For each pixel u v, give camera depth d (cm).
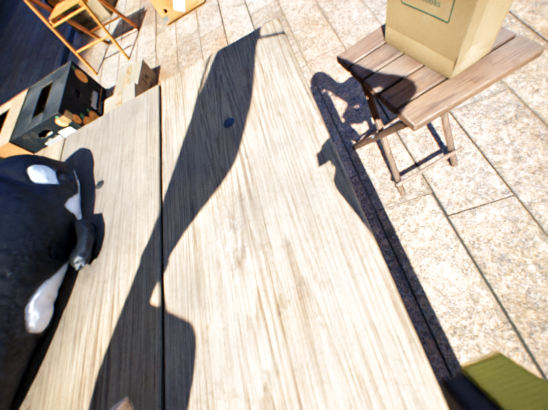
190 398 20.0
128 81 174.6
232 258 23.4
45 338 28.1
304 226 22.1
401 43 61.1
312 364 17.9
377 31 68.0
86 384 23.9
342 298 18.8
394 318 17.2
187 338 22.0
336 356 17.6
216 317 21.8
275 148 26.5
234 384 19.2
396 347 16.6
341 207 21.5
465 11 43.8
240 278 22.4
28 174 30.5
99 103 170.9
